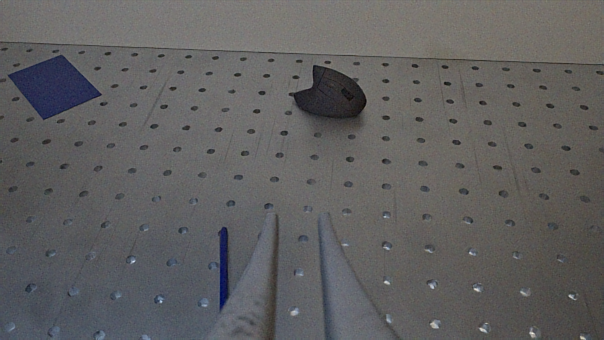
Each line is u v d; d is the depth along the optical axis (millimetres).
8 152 784
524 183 709
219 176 735
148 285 608
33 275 623
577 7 841
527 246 634
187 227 669
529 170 726
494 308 575
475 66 914
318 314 575
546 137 775
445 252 630
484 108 828
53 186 729
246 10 911
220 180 729
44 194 719
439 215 672
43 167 758
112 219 683
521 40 891
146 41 979
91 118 837
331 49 945
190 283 609
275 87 885
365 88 876
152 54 971
